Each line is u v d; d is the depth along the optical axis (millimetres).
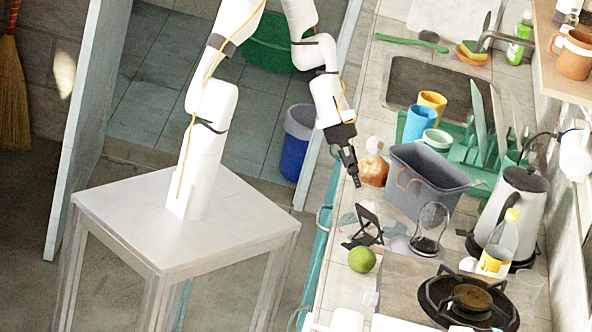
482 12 4529
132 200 3111
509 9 4547
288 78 5880
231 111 3011
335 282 3081
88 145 4450
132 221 3035
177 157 5017
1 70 4584
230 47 3014
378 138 3668
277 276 3272
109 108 4759
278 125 5470
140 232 3005
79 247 3118
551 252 3420
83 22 4657
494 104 3690
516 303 3048
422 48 4433
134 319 4083
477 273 3115
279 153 5268
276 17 6119
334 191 4049
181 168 3058
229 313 4257
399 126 3860
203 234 3074
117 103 5247
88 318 4018
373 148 3659
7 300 3971
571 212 3317
